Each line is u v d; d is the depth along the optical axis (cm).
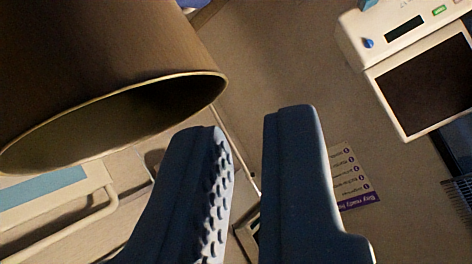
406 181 189.7
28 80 20.2
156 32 25.2
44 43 20.8
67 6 22.0
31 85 20.2
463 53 115.0
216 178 6.4
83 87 20.4
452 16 103.9
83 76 20.7
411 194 190.1
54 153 33.7
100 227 143.6
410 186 189.2
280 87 217.5
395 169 191.2
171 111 45.0
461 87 116.4
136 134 43.1
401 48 111.7
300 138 5.6
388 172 193.9
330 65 195.3
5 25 21.1
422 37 117.8
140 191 156.2
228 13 223.6
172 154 6.5
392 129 186.1
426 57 118.3
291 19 200.6
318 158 5.3
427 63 118.4
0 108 20.5
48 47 20.8
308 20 195.1
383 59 122.9
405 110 122.2
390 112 123.7
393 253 206.0
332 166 212.3
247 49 223.2
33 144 31.5
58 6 21.7
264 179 5.1
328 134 208.0
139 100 44.0
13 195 109.1
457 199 177.6
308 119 6.1
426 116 120.5
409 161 185.8
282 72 213.7
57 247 128.1
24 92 20.1
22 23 21.0
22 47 20.7
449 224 183.3
